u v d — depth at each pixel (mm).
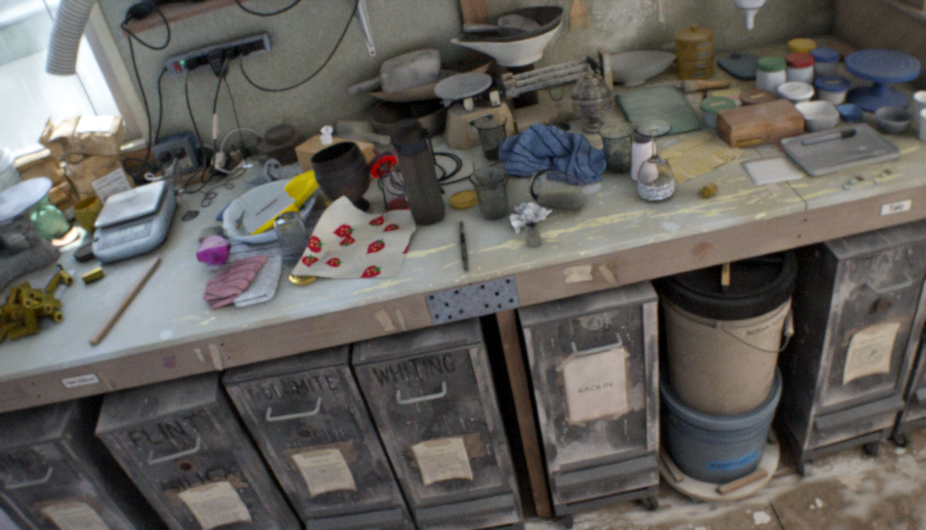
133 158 1809
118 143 1894
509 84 1782
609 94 1674
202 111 1967
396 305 1403
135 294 1568
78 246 1831
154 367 1447
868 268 1444
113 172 1923
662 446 1950
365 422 1572
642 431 1694
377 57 1923
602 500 1844
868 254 1405
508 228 1472
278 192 1770
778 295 1429
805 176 1409
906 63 1516
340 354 1478
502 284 1393
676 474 1866
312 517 1783
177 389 1502
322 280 1457
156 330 1436
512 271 1373
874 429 1774
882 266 1445
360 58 1921
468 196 1589
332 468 1676
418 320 1431
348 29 1870
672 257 1391
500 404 1838
